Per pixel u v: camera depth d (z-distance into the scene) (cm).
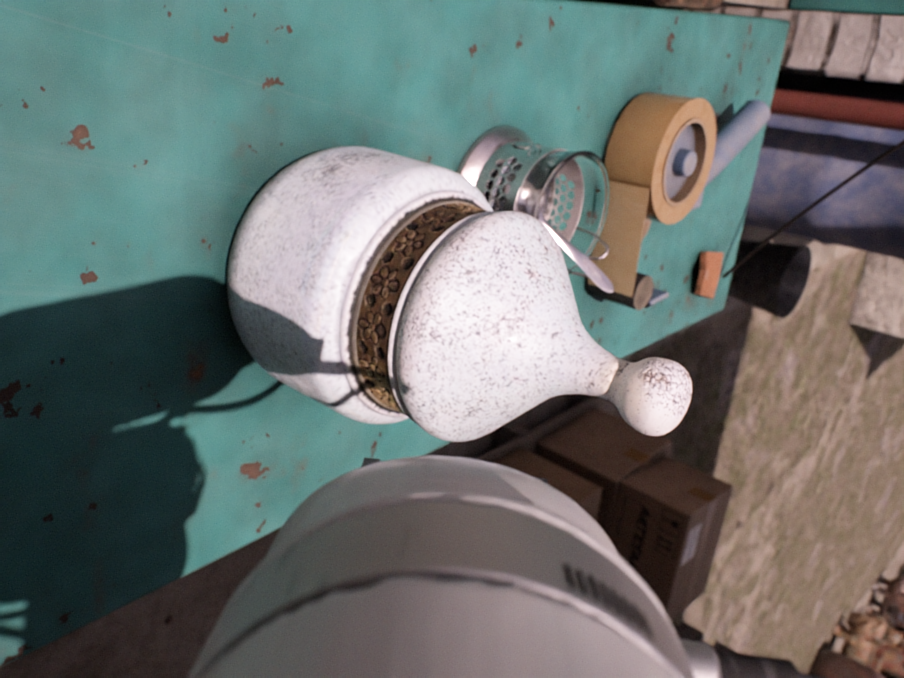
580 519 15.6
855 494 682.2
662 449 222.6
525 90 59.7
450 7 51.5
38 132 35.4
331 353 39.8
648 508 202.3
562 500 16.0
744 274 293.8
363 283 38.8
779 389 418.5
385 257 39.0
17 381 38.1
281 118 44.5
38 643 43.4
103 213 38.7
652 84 73.2
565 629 8.8
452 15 51.8
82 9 35.2
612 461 214.2
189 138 40.8
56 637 44.2
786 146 221.4
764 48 88.4
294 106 44.9
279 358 42.4
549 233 40.8
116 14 36.4
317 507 15.3
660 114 67.9
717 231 94.9
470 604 8.9
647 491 203.1
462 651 8.0
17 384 38.2
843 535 696.2
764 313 366.0
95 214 38.4
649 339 90.3
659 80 73.9
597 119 68.2
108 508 44.0
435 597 9.0
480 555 10.0
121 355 41.7
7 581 40.9
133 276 40.8
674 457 336.2
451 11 51.6
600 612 9.7
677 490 206.2
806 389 457.6
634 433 228.6
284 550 11.6
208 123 41.3
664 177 69.0
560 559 10.5
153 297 42.0
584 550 11.1
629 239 70.5
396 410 42.3
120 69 37.2
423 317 35.8
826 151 214.5
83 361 40.2
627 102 71.0
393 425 60.3
